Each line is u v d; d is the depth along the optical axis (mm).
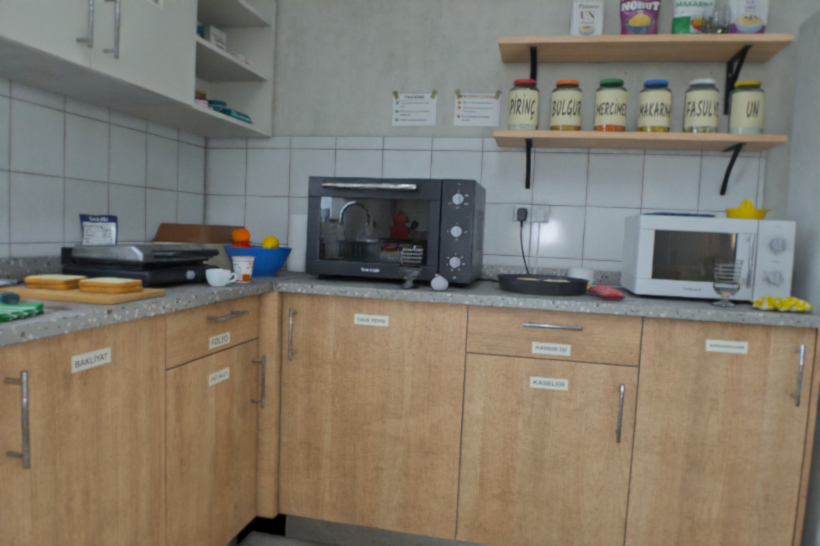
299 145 2496
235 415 1792
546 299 1724
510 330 1785
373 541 2001
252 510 1937
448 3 2332
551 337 1760
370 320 1878
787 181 2111
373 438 1902
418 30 2365
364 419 1905
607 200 2244
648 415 1714
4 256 1621
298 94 2492
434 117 2373
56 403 1102
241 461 1845
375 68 2413
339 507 1944
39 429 1064
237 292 1681
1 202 1601
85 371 1172
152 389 1389
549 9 2251
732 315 1611
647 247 1857
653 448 1717
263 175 2540
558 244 2294
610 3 2202
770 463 1649
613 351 1724
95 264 1593
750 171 2128
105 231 1851
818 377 1608
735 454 1669
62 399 1116
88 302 1243
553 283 1828
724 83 2135
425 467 1871
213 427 1670
